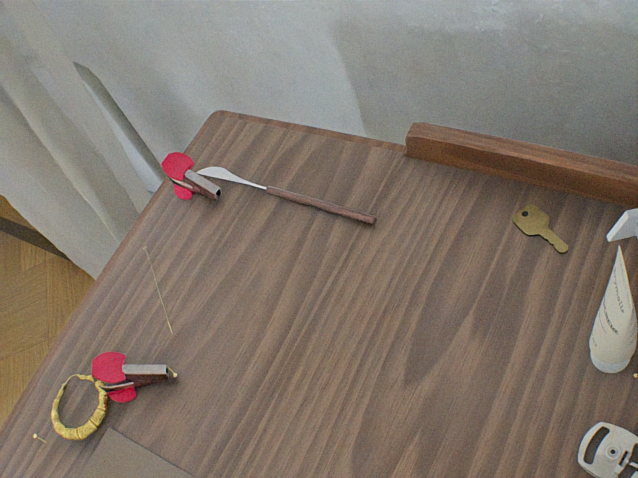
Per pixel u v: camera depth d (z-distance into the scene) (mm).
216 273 557
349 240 536
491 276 481
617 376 412
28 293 1679
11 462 511
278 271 540
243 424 473
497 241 496
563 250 472
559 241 477
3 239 1832
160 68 1015
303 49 814
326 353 486
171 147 1242
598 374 417
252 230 572
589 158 471
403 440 433
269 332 510
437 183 542
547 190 507
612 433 387
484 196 521
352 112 878
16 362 1561
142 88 1098
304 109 926
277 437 460
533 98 694
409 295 493
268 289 533
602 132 683
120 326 556
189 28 887
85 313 576
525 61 656
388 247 522
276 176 599
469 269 490
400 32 709
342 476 431
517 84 689
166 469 467
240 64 905
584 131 696
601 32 577
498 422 420
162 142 1242
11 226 1852
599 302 444
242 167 618
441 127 529
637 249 456
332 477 433
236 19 824
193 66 966
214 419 482
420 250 511
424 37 698
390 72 774
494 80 701
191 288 556
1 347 1603
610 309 361
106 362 490
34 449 512
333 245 538
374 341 480
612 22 561
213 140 651
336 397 464
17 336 1607
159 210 619
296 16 767
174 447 478
